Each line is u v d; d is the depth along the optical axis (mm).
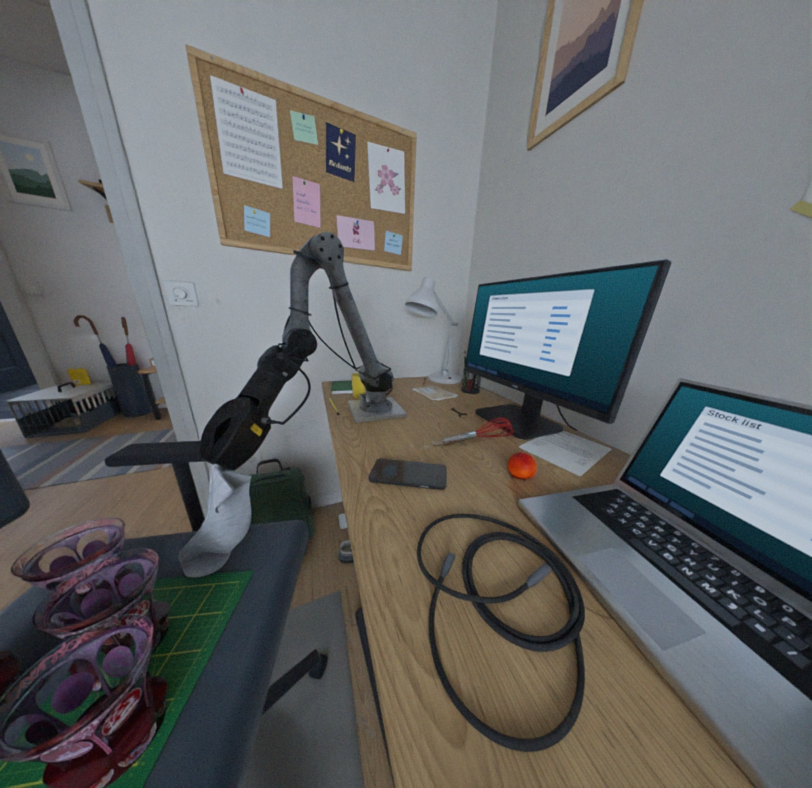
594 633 261
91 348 2146
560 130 793
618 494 453
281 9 765
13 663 323
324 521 1262
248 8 739
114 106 696
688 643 244
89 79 663
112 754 260
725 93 488
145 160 748
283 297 994
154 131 738
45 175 1779
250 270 927
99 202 1923
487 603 283
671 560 329
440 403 920
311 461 1255
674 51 547
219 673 349
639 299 472
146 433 1972
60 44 1494
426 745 187
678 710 212
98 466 1559
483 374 875
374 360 734
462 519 398
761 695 212
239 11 734
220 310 927
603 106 679
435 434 677
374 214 1026
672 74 553
